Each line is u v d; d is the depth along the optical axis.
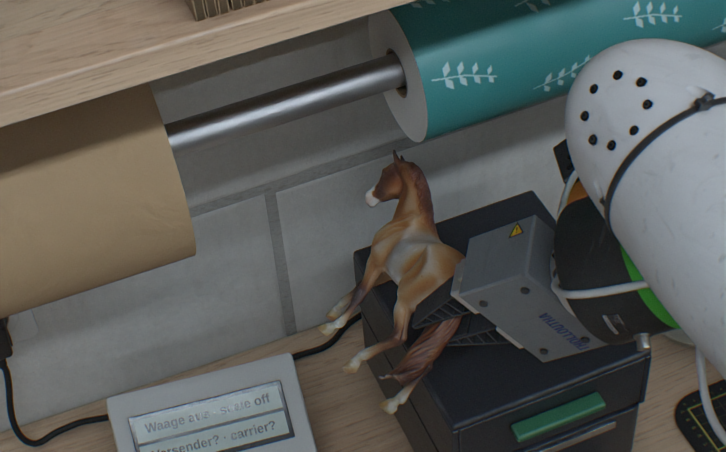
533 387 1.006
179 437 1.107
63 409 1.244
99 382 1.238
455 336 0.927
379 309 1.107
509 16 0.845
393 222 1.043
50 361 1.197
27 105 0.605
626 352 1.020
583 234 0.797
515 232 0.853
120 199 0.772
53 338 1.180
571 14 0.851
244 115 0.846
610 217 0.645
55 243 0.769
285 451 1.110
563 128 1.240
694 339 0.592
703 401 0.659
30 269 0.773
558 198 1.302
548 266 0.838
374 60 0.871
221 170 1.123
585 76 0.667
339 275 1.260
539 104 1.210
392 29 0.858
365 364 1.240
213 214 1.152
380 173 1.192
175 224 0.790
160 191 0.777
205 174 1.119
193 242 0.809
